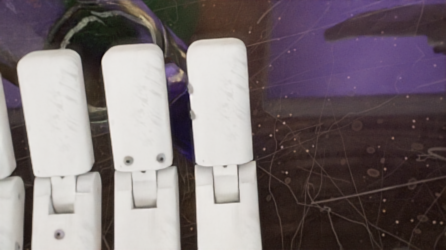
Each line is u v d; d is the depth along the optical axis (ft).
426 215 1.027
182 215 1.157
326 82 1.140
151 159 0.574
